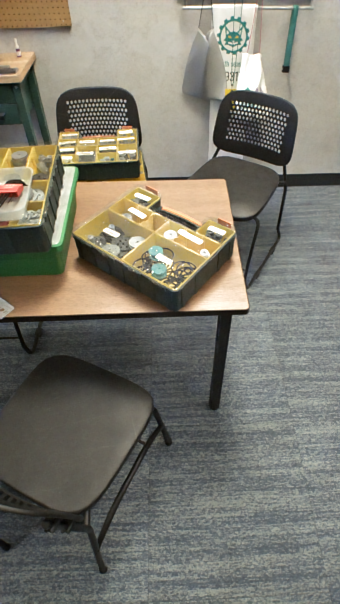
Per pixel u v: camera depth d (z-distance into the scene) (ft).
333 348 6.428
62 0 6.375
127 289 3.965
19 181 3.681
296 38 7.020
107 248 4.075
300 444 5.422
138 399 4.215
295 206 8.875
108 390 4.275
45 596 4.301
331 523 4.788
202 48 6.662
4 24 6.587
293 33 6.753
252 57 6.993
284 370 6.162
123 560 4.541
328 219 8.573
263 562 4.527
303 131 8.377
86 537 4.694
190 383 6.010
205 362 6.249
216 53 6.874
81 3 6.482
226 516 4.849
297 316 6.852
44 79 7.373
